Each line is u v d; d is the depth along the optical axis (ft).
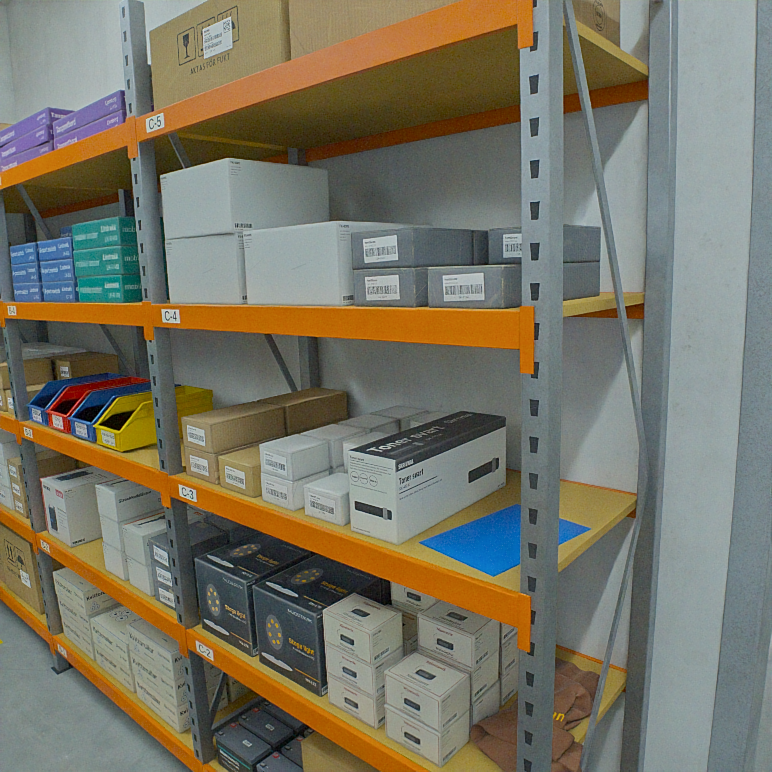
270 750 5.184
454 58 3.240
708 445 3.846
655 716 4.339
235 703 6.190
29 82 9.229
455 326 2.934
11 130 6.149
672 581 4.122
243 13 3.688
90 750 6.220
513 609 2.971
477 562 3.296
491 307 2.917
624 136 3.877
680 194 3.722
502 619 3.022
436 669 3.802
